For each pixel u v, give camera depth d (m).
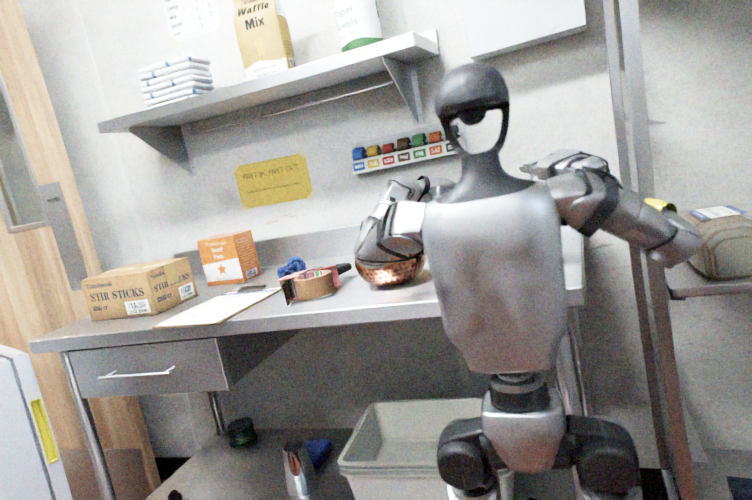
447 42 1.736
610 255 1.713
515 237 0.853
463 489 1.022
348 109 1.896
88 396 1.649
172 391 1.531
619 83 1.534
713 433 1.732
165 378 1.529
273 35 1.709
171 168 2.208
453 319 0.920
